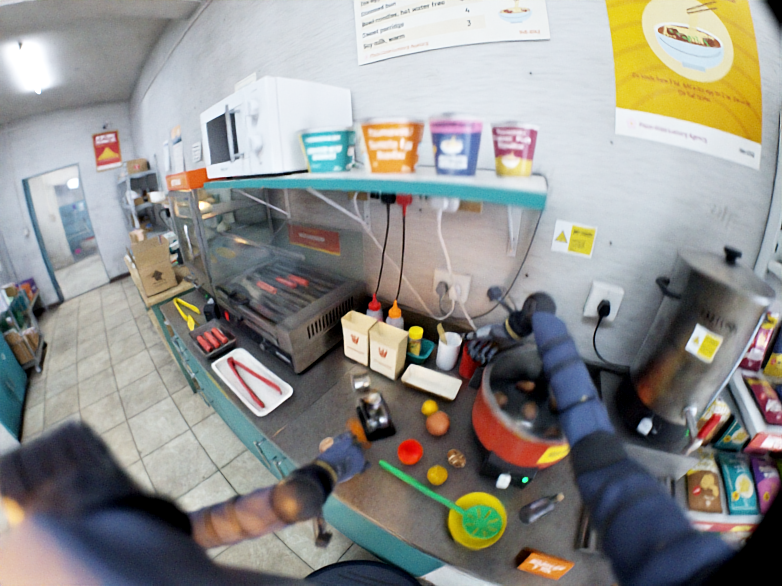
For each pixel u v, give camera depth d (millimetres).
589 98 390
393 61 656
